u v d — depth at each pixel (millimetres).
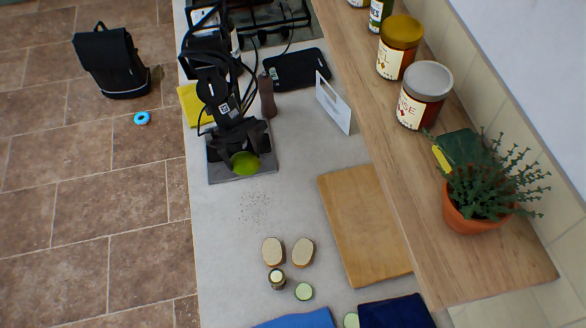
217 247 1125
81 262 2059
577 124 500
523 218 620
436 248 599
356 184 1193
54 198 2262
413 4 855
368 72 792
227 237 1140
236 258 1106
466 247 599
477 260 588
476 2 653
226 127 830
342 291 1051
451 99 750
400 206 637
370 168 1221
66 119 2563
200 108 1380
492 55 640
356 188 1186
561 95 516
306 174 1242
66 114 2585
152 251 2080
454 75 748
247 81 1455
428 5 792
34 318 1919
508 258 588
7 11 3161
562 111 519
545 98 544
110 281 2003
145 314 1914
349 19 877
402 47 701
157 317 1906
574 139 509
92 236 2133
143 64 2574
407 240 607
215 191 1219
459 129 713
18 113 2601
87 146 2446
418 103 651
